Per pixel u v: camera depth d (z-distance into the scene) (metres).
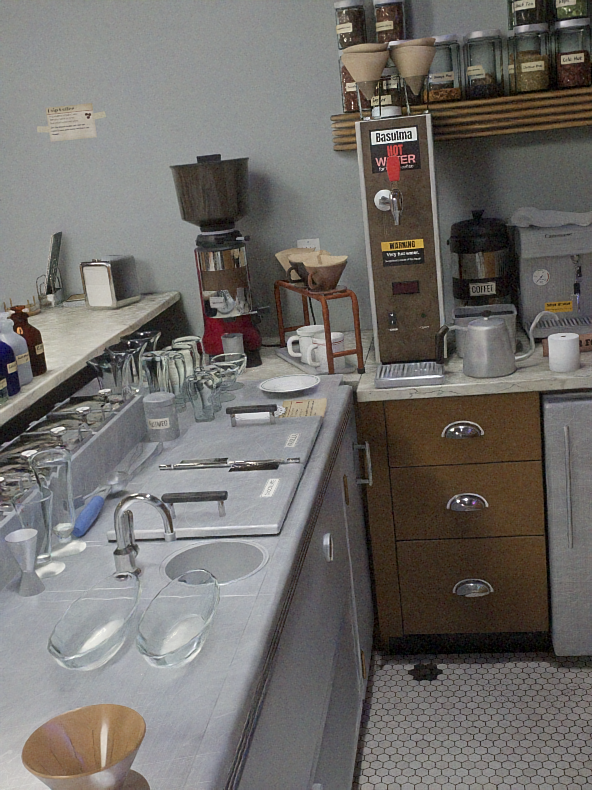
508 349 2.360
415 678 2.537
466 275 2.775
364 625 2.368
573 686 2.428
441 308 2.478
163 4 2.879
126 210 3.066
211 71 2.912
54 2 2.921
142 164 3.018
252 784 1.136
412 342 2.514
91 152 3.030
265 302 3.085
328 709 1.783
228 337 2.773
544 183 2.868
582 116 2.569
